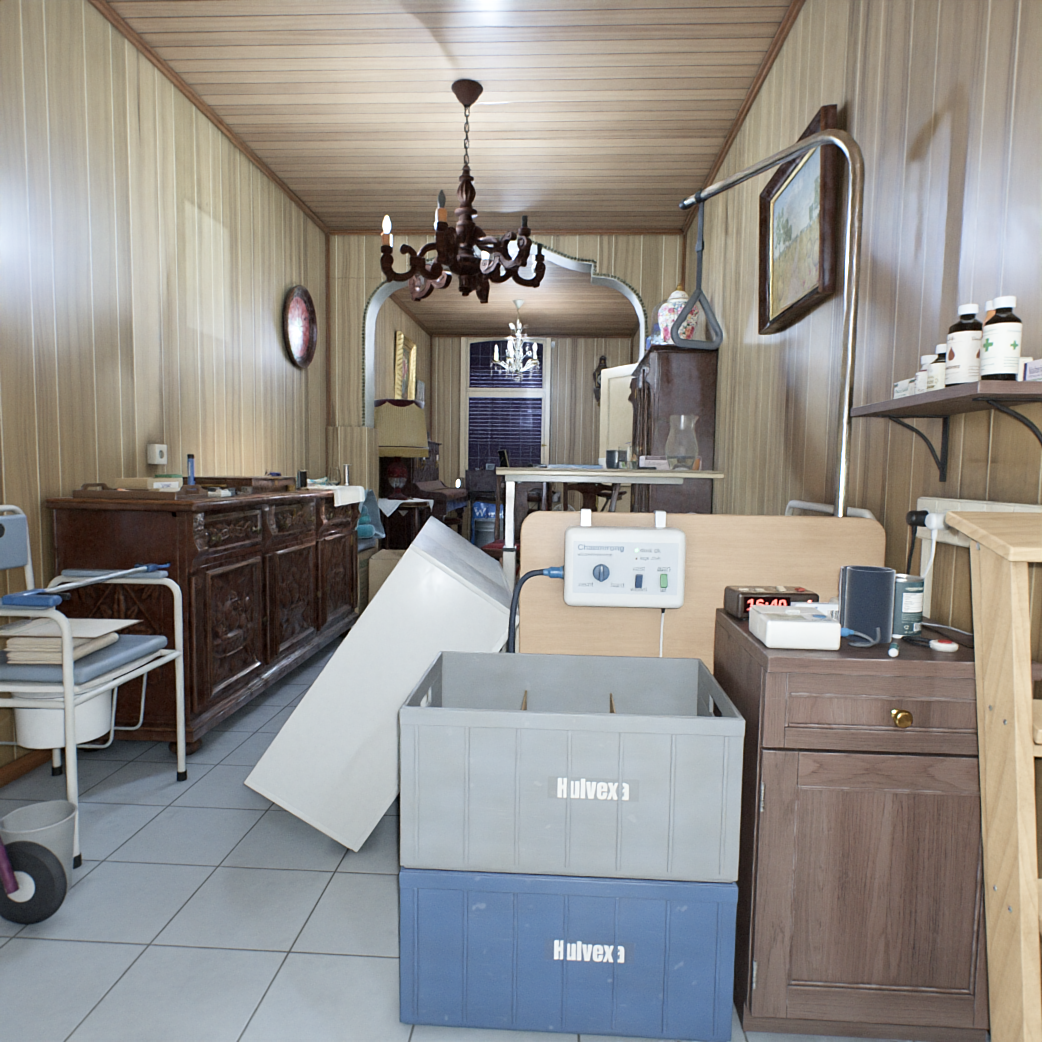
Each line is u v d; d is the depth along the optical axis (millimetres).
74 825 1719
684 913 1268
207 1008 1351
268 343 4201
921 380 1393
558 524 1761
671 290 5070
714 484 3895
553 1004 1294
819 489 2282
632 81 3121
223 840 1956
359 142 3751
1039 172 1240
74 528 2432
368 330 5275
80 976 1430
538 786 1264
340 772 1882
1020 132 1295
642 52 2903
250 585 2941
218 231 3577
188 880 1765
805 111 2496
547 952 1287
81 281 2581
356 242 5163
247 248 3902
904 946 1239
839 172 2167
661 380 3897
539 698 1652
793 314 2498
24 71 2293
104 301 2711
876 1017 1243
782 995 1249
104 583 2440
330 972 1453
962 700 1195
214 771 2394
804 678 1204
